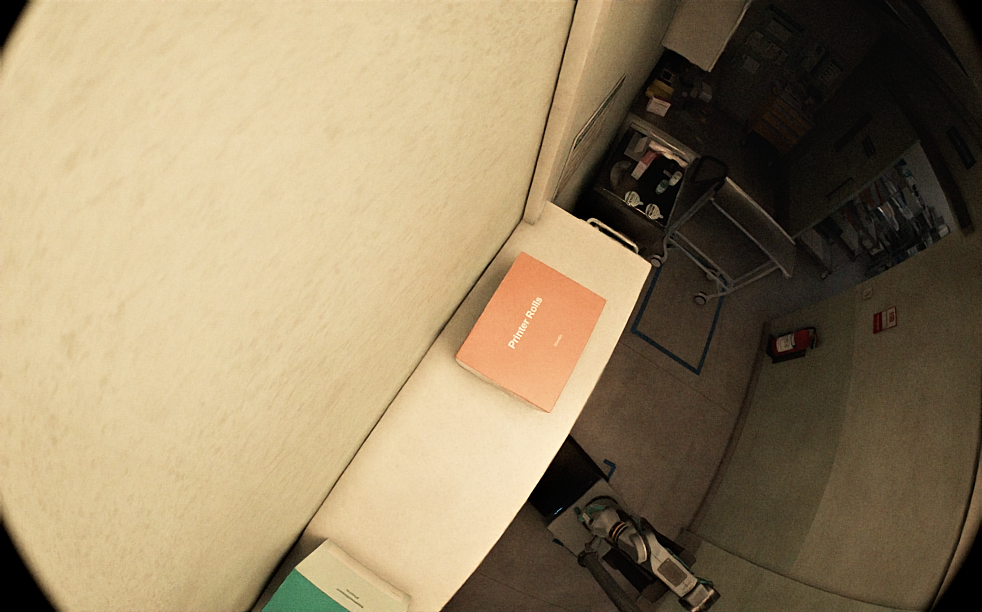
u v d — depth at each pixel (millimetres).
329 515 446
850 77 1690
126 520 67
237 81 72
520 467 504
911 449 482
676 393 2163
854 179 1580
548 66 301
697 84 2202
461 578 423
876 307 1123
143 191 60
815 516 872
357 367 313
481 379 555
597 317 481
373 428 521
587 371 569
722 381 2205
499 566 1682
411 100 163
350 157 149
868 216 1768
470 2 142
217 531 168
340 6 85
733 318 2405
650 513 1837
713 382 2201
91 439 52
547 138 440
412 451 503
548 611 1544
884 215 2178
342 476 476
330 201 155
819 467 1063
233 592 230
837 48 1583
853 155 1619
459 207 328
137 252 66
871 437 796
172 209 74
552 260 642
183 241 84
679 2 1105
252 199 108
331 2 81
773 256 1595
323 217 156
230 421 153
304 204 138
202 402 124
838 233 2206
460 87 195
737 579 1012
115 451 66
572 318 478
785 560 849
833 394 1249
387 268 260
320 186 142
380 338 331
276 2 63
